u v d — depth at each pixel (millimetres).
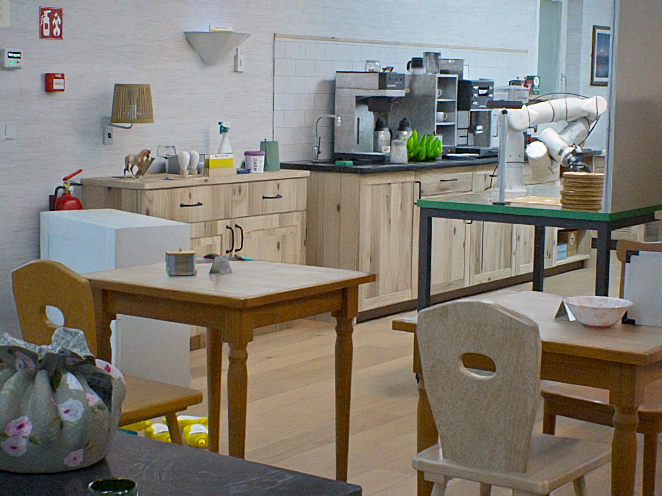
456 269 8392
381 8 8555
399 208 7776
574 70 11114
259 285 4016
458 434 3200
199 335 6796
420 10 8944
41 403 2008
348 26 8269
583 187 5617
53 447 2032
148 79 6840
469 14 9489
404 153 7791
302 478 2060
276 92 7711
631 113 5579
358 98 8025
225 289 3927
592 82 11245
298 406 5629
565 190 5681
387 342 7063
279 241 7171
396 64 8738
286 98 7794
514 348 3051
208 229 6676
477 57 9615
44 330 3703
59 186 6258
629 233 11104
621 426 3173
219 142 7345
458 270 8414
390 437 5159
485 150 8648
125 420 3669
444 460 3227
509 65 10027
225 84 7345
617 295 8806
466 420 3177
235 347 3852
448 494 4451
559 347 3197
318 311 4181
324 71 8083
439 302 8379
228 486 2012
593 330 3363
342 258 7518
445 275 8284
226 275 4212
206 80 7212
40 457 2036
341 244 7514
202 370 6300
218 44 7077
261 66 7593
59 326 3673
